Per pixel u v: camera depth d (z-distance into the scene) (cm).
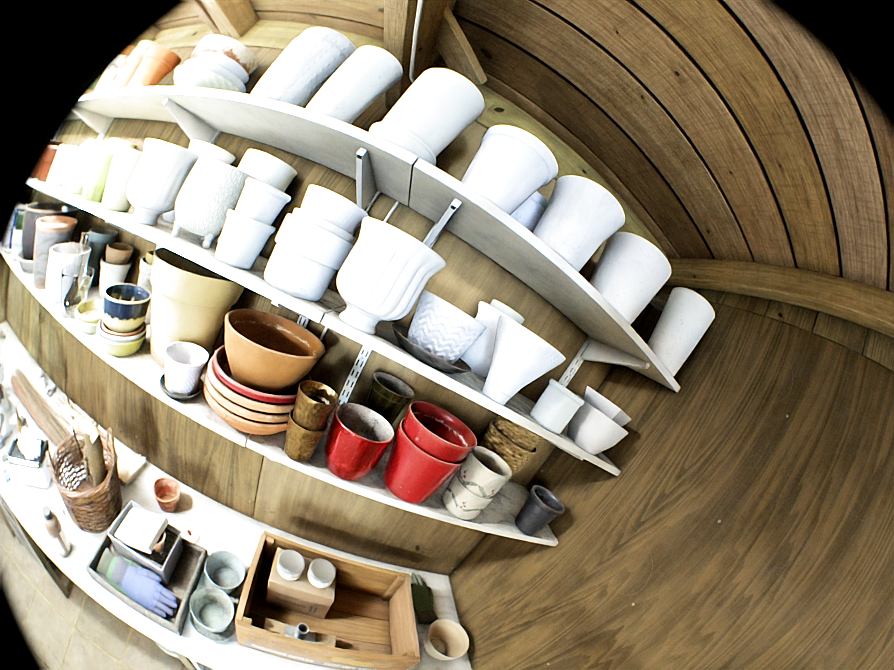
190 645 32.8
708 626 36.0
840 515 21.4
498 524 73.1
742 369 52.3
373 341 44.0
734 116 18.4
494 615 88.4
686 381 66.8
